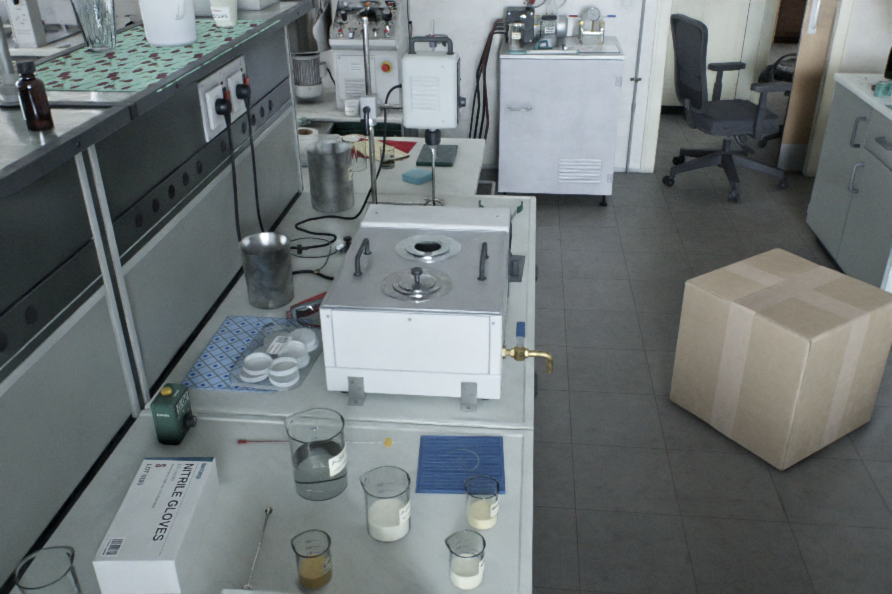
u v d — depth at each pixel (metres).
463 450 1.424
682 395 3.014
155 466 1.302
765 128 4.856
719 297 2.741
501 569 1.188
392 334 1.498
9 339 1.141
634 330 3.557
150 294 1.574
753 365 2.688
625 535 2.466
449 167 2.792
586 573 2.334
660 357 3.359
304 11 2.200
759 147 5.841
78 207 1.303
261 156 2.197
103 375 1.408
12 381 1.148
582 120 4.603
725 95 6.498
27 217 1.171
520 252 2.168
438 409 1.541
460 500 1.318
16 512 1.177
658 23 4.939
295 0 2.280
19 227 1.153
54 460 1.269
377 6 4.419
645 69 5.092
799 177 5.280
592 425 2.954
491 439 1.449
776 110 6.731
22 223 1.160
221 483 1.361
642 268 4.105
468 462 1.393
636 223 4.625
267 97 2.218
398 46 4.394
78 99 1.310
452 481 1.352
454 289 1.543
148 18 1.662
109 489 1.350
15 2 4.634
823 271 2.894
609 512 2.554
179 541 1.155
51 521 1.272
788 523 2.504
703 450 2.821
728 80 6.441
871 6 4.791
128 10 5.253
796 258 2.994
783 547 2.416
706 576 2.320
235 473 1.383
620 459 2.782
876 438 2.870
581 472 2.725
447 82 2.067
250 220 2.129
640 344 3.452
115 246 1.418
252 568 1.184
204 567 1.197
